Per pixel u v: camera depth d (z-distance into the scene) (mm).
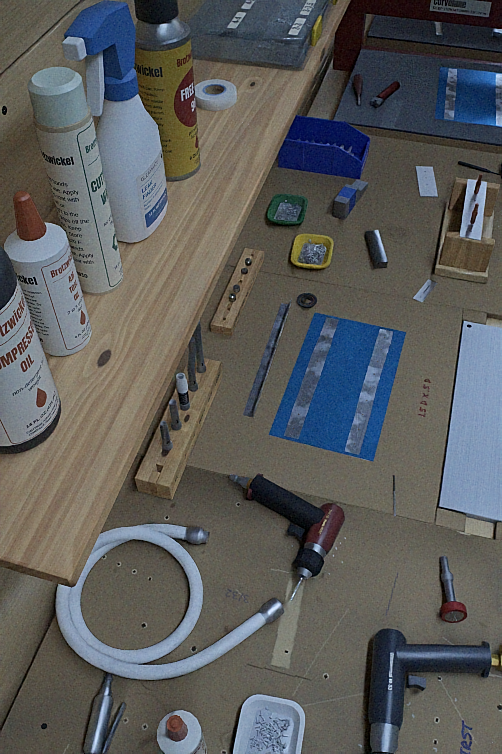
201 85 867
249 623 907
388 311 1299
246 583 964
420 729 837
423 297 1319
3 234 664
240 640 899
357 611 935
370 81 1889
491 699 857
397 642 867
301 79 901
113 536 977
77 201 565
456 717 845
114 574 976
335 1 1002
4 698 866
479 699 858
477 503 1036
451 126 1735
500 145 1681
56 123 514
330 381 1192
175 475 1042
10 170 652
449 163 1606
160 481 1028
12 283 443
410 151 1640
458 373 1199
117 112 610
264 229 1461
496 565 972
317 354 1233
